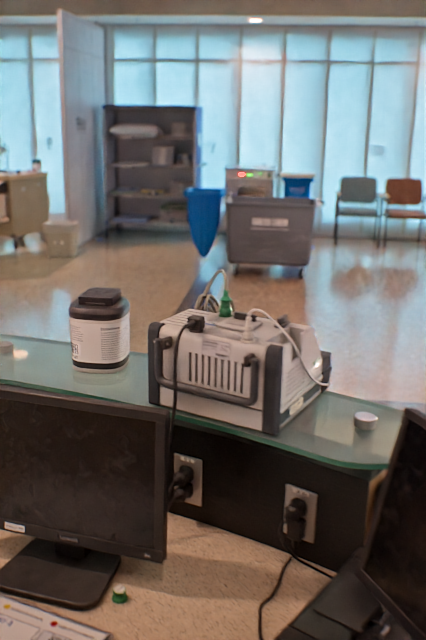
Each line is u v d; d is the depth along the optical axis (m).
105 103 9.464
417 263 8.024
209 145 9.496
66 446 1.283
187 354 1.308
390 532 1.107
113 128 8.985
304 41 8.972
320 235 9.674
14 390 1.294
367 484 1.279
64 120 7.853
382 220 9.525
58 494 1.311
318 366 1.413
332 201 9.528
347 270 7.582
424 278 7.281
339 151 9.326
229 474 1.461
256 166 9.186
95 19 8.743
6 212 8.270
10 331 5.278
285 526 1.410
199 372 1.305
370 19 8.254
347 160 9.348
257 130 9.367
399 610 1.062
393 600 1.081
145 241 9.053
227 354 1.262
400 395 4.203
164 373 1.348
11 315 5.690
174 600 1.281
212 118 9.387
